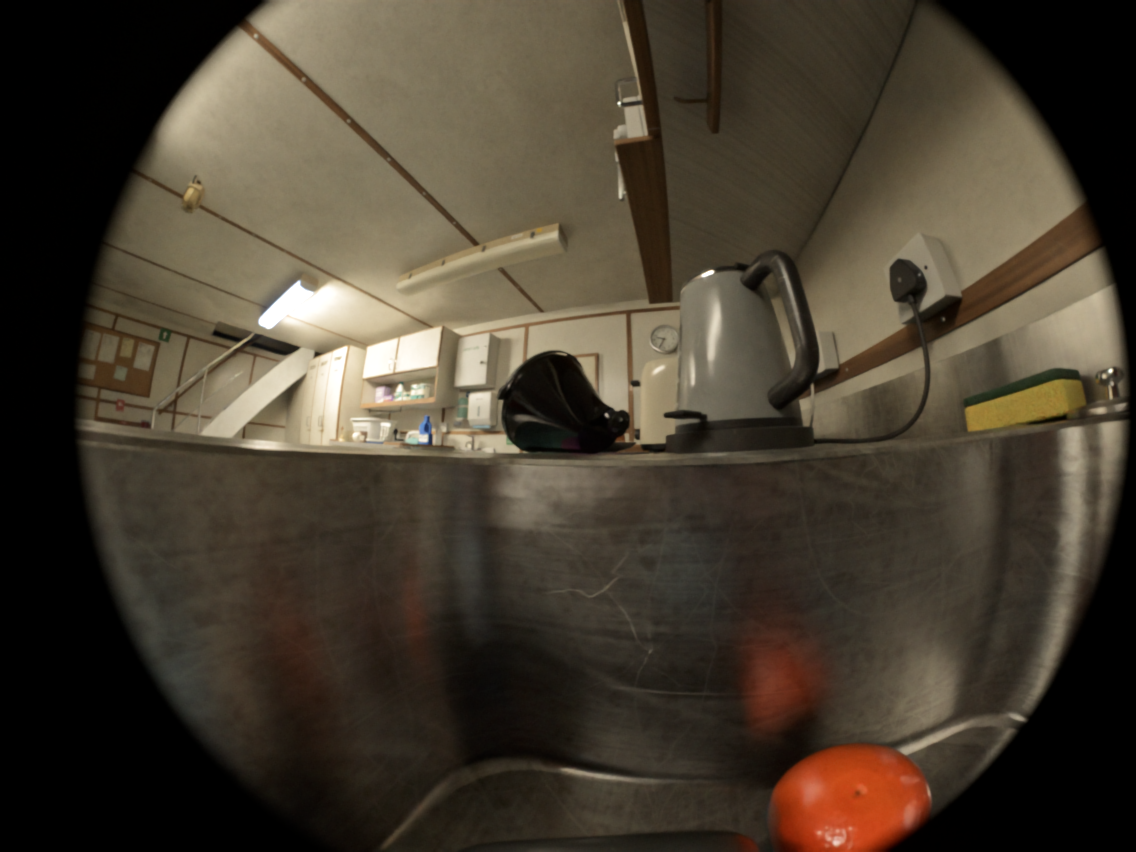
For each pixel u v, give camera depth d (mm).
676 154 348
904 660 59
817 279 502
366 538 81
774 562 90
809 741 60
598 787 68
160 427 961
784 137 277
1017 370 99
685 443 283
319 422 2333
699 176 387
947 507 70
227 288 1087
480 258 1452
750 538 94
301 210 831
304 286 1328
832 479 90
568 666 97
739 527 96
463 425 2422
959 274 156
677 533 101
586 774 76
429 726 69
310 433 2376
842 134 235
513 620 106
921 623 61
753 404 254
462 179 982
